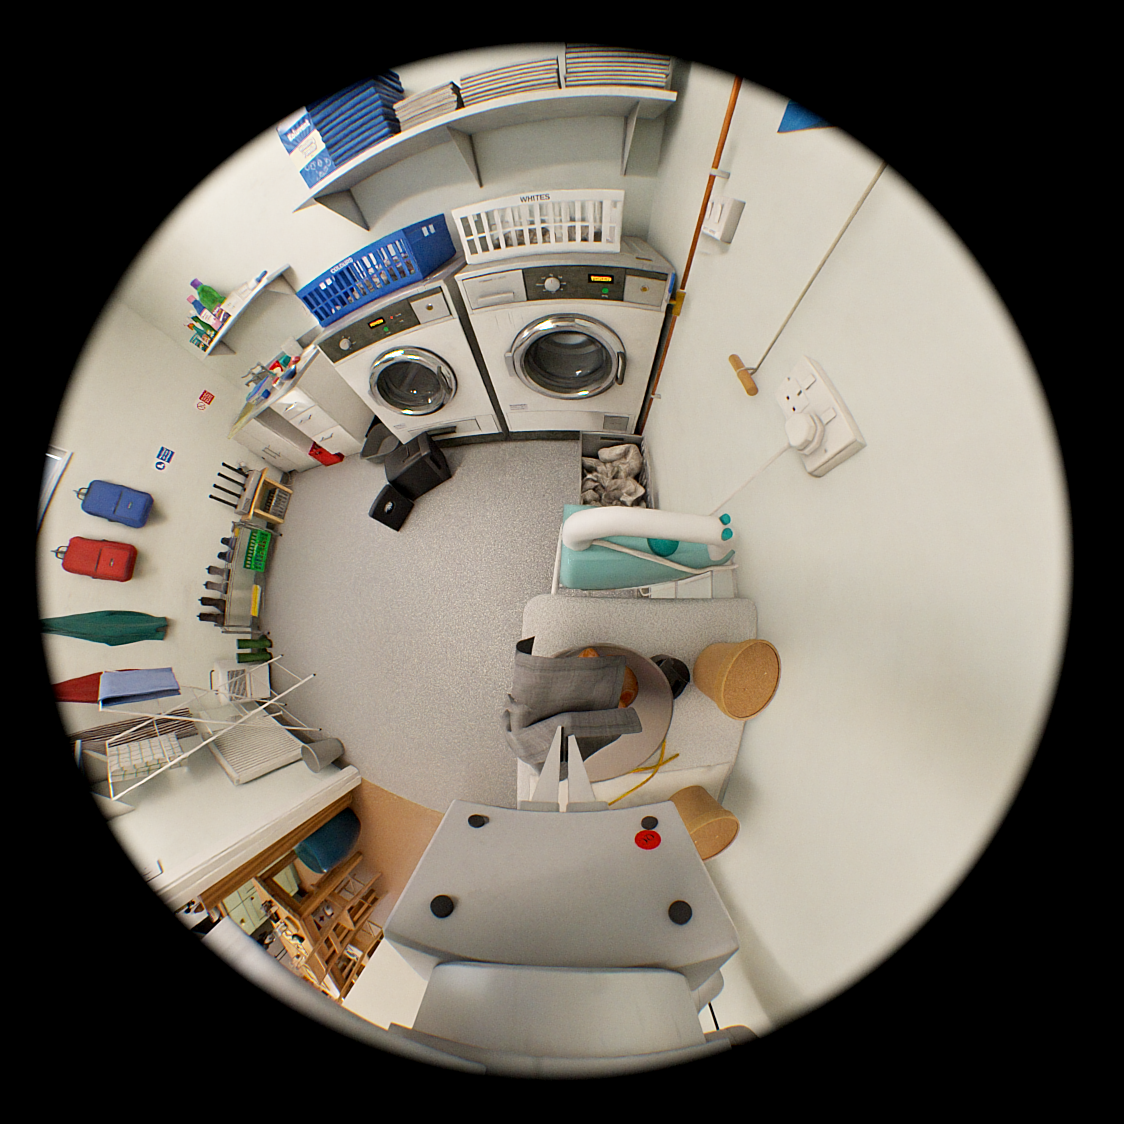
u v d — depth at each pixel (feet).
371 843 2.893
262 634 4.365
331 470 5.166
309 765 2.649
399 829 3.070
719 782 0.865
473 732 3.651
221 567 3.193
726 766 0.886
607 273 1.359
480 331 2.147
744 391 1.093
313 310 1.266
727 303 0.893
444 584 4.207
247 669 3.242
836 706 0.467
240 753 1.705
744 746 0.955
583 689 0.624
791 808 0.449
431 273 1.504
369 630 4.139
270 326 1.755
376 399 2.860
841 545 0.570
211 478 2.608
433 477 4.293
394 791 3.348
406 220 1.145
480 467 4.612
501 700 3.756
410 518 4.526
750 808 0.670
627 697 0.736
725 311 0.952
